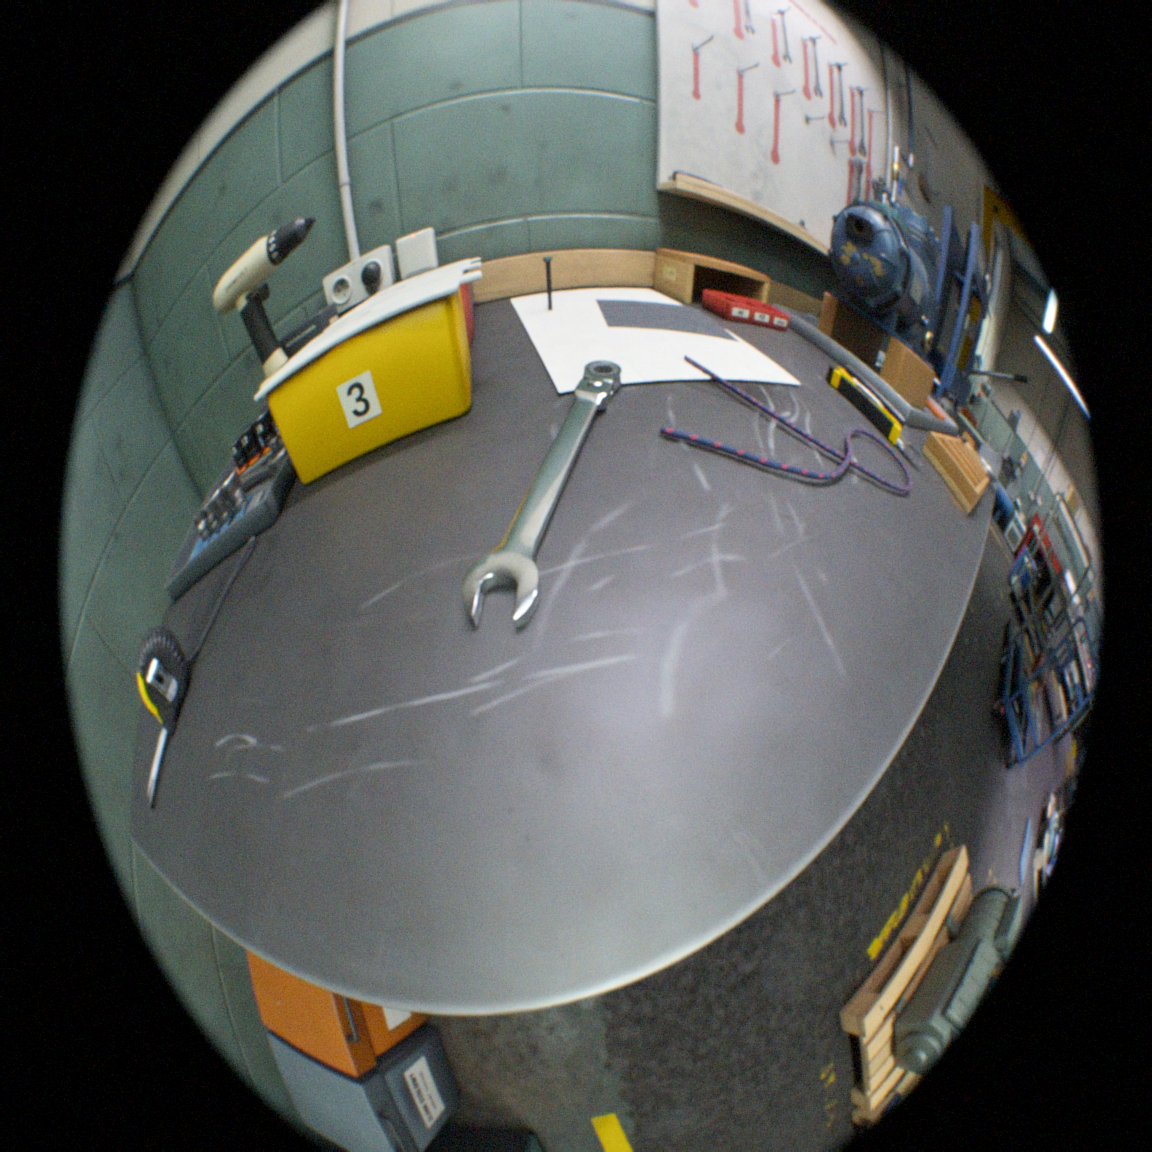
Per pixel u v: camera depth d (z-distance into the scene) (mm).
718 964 513
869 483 182
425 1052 283
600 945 63
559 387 230
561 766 94
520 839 81
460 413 215
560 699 106
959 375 423
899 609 117
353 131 163
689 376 248
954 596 117
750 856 73
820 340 427
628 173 394
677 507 157
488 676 111
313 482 194
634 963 59
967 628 935
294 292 313
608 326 332
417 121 214
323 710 99
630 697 106
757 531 148
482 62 162
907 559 138
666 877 74
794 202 413
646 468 175
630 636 119
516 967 59
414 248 365
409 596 130
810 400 259
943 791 542
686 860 76
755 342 362
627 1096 279
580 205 431
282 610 126
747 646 114
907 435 270
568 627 122
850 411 265
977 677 741
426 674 111
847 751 85
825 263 546
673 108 276
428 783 89
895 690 94
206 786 60
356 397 171
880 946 338
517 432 200
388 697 105
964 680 770
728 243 521
